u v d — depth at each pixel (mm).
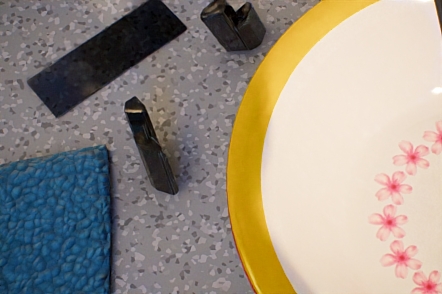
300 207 471
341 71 496
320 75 490
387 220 492
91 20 552
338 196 493
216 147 517
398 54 507
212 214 502
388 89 509
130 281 489
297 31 488
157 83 534
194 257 493
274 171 466
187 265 491
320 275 456
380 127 511
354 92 501
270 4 553
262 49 541
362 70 501
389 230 490
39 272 487
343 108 499
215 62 538
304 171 480
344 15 493
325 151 492
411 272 480
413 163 504
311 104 488
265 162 464
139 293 486
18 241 494
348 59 497
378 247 486
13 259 490
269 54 483
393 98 512
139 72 537
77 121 526
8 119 528
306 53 486
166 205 505
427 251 485
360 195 498
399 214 493
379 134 510
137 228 500
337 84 496
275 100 475
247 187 455
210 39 544
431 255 484
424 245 486
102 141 521
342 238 484
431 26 506
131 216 503
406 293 476
